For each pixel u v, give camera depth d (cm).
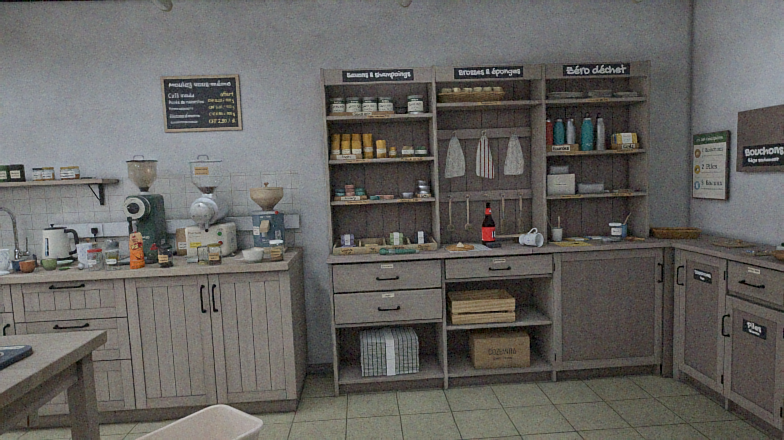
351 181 326.4
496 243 306.4
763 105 279.0
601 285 305.4
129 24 311.7
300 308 308.5
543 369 309.4
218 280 269.6
